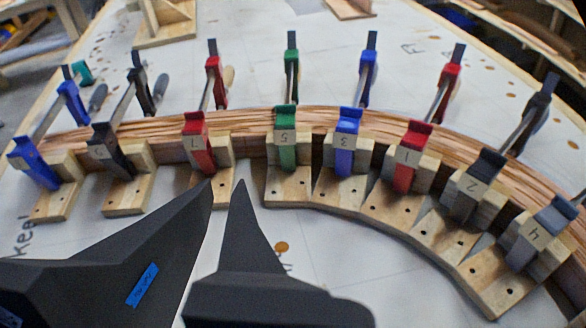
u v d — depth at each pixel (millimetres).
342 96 649
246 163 542
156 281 89
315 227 434
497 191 356
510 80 626
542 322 300
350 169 440
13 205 544
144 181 516
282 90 694
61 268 57
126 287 76
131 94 547
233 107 671
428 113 391
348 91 659
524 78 627
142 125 574
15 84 3017
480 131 526
